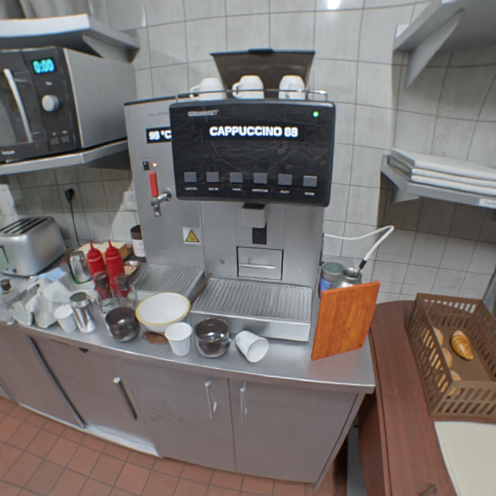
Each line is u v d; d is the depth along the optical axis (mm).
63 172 1228
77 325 836
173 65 909
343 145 962
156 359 745
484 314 849
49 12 691
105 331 824
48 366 1093
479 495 510
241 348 724
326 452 920
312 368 705
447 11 503
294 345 775
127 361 848
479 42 668
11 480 1160
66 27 659
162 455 1205
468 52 713
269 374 694
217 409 883
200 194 631
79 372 1042
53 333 808
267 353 754
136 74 943
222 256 881
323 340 695
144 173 900
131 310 809
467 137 827
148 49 885
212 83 557
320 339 690
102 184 1229
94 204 1292
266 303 817
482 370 798
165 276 1004
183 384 846
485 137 812
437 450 604
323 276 859
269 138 539
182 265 1062
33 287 965
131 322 761
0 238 1019
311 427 846
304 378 680
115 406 1119
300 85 530
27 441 1330
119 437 1297
